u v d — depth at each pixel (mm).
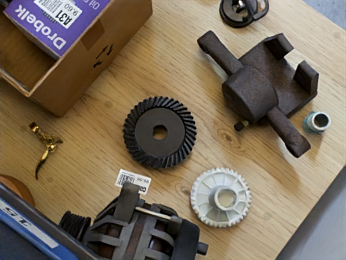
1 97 708
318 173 702
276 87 696
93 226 586
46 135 689
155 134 705
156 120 677
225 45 721
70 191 695
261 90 627
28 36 662
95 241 565
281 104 689
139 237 563
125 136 672
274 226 693
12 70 709
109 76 714
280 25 725
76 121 706
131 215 562
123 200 557
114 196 695
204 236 690
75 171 698
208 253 687
